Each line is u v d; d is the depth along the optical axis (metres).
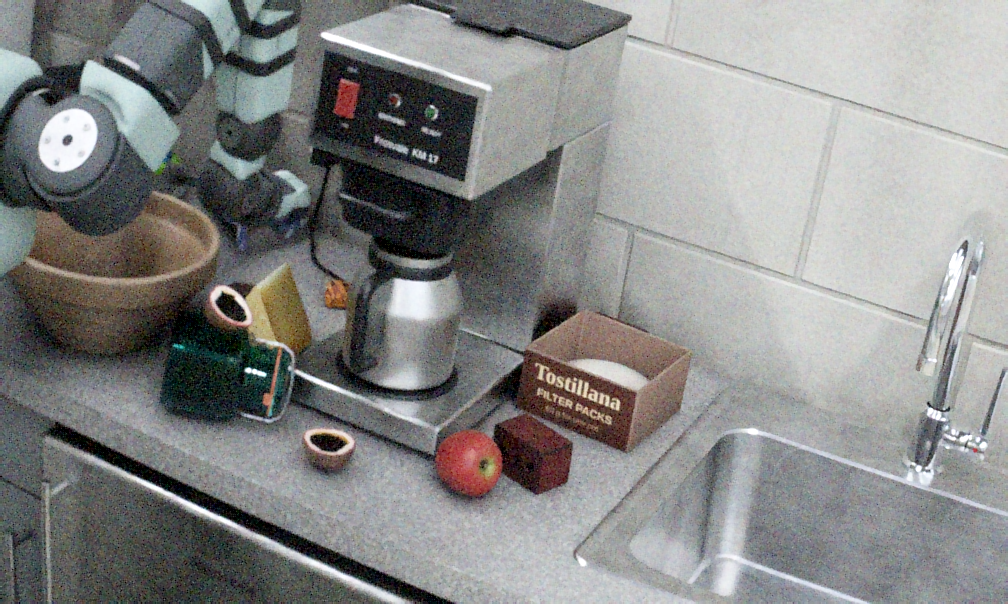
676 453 2.001
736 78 2.130
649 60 2.151
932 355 1.864
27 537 1.866
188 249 1.972
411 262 1.837
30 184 1.394
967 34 2.047
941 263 2.127
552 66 1.850
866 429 2.178
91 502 1.777
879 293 2.157
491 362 2.004
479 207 1.780
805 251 2.170
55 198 1.368
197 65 1.472
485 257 2.026
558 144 1.936
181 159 2.367
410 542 1.686
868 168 2.119
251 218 1.743
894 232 2.132
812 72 2.105
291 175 1.847
